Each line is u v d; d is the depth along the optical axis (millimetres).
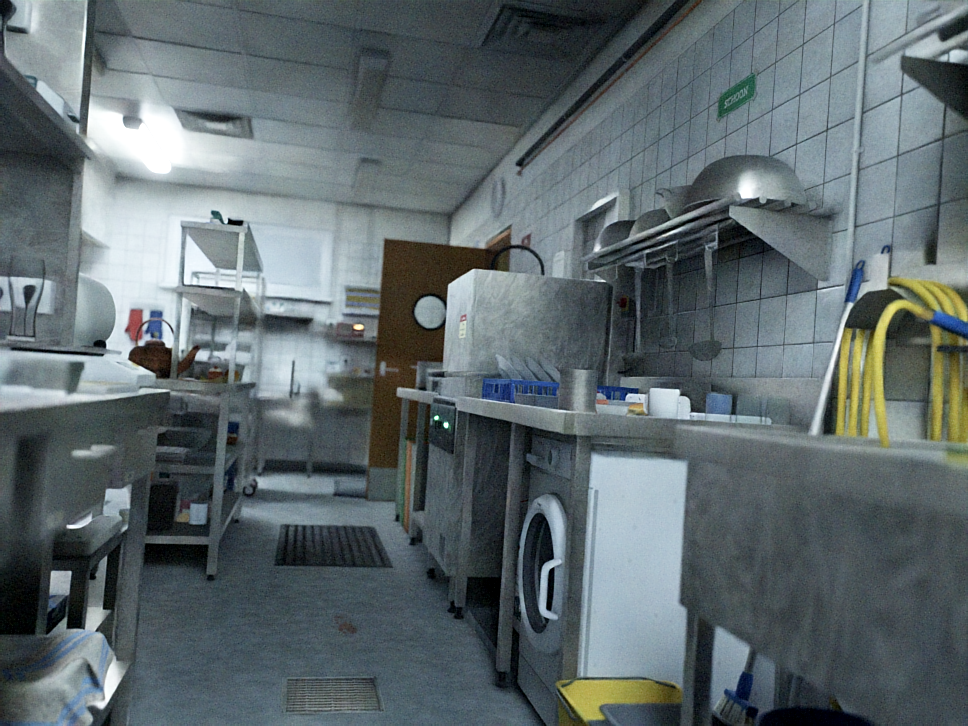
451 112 5599
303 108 5735
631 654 2209
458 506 3584
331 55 4761
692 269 3168
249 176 7843
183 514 4209
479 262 6935
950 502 914
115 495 6198
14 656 1957
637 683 2093
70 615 2347
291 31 4471
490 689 2730
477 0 3962
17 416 1071
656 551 2227
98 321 2495
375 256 8725
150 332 8208
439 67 4823
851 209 2238
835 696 1085
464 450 3593
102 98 5850
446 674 2842
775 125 2671
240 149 6915
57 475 1299
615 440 2165
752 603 1290
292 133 6347
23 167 2224
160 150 7028
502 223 6426
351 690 2655
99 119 6353
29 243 2224
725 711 2121
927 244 1978
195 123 6300
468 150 6470
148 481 2230
